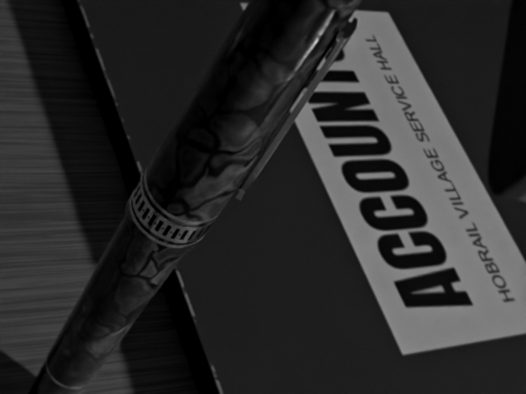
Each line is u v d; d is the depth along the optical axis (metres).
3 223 0.266
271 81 0.148
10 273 0.258
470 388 0.290
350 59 0.357
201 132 0.159
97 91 0.307
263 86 0.149
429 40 0.386
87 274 0.268
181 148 0.163
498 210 0.343
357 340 0.282
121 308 0.196
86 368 0.215
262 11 0.142
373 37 0.371
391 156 0.336
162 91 0.307
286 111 0.156
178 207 0.170
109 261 0.190
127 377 0.255
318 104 0.335
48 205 0.276
